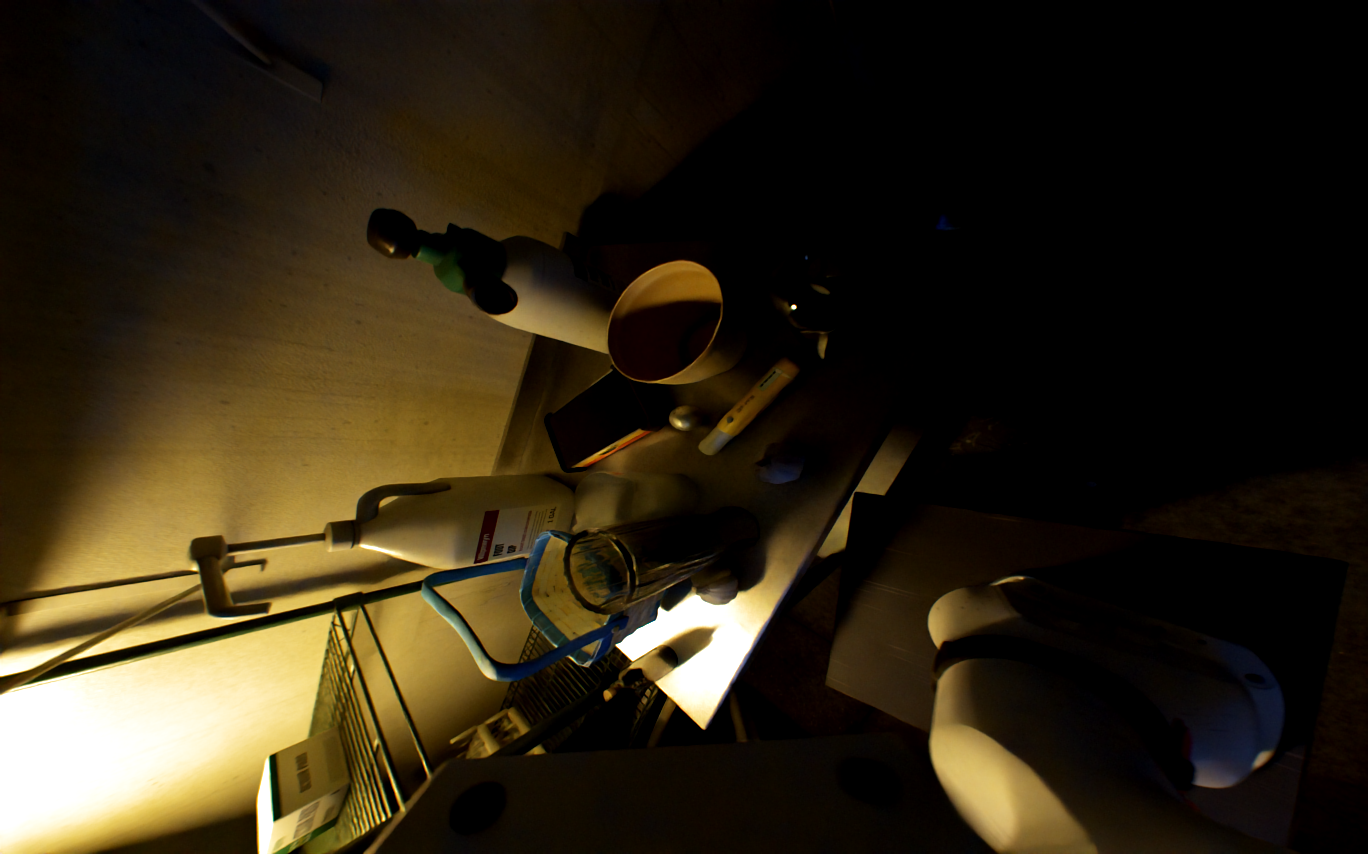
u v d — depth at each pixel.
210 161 0.352
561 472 0.646
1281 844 0.274
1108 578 0.332
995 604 0.336
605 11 0.510
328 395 0.495
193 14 0.312
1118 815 0.130
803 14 0.732
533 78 0.490
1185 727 0.224
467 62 0.441
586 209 0.616
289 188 0.392
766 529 0.407
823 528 0.371
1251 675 0.285
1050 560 0.355
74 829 0.523
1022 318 0.915
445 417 0.614
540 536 0.480
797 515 0.386
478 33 0.436
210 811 0.648
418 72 0.417
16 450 0.352
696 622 0.458
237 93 0.346
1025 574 0.363
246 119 0.355
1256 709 0.252
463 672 0.936
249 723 0.624
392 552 0.457
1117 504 0.843
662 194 0.701
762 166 0.844
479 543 0.501
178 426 0.416
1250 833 0.282
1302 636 0.273
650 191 0.681
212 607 0.291
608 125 0.580
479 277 0.296
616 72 0.554
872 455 0.364
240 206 0.376
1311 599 0.271
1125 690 0.246
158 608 0.430
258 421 0.459
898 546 0.433
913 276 0.332
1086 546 0.341
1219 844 0.112
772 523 0.403
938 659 0.306
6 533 0.370
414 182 0.457
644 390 0.496
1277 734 0.272
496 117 0.482
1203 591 0.300
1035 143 0.899
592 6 0.498
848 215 1.126
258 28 0.338
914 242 0.332
